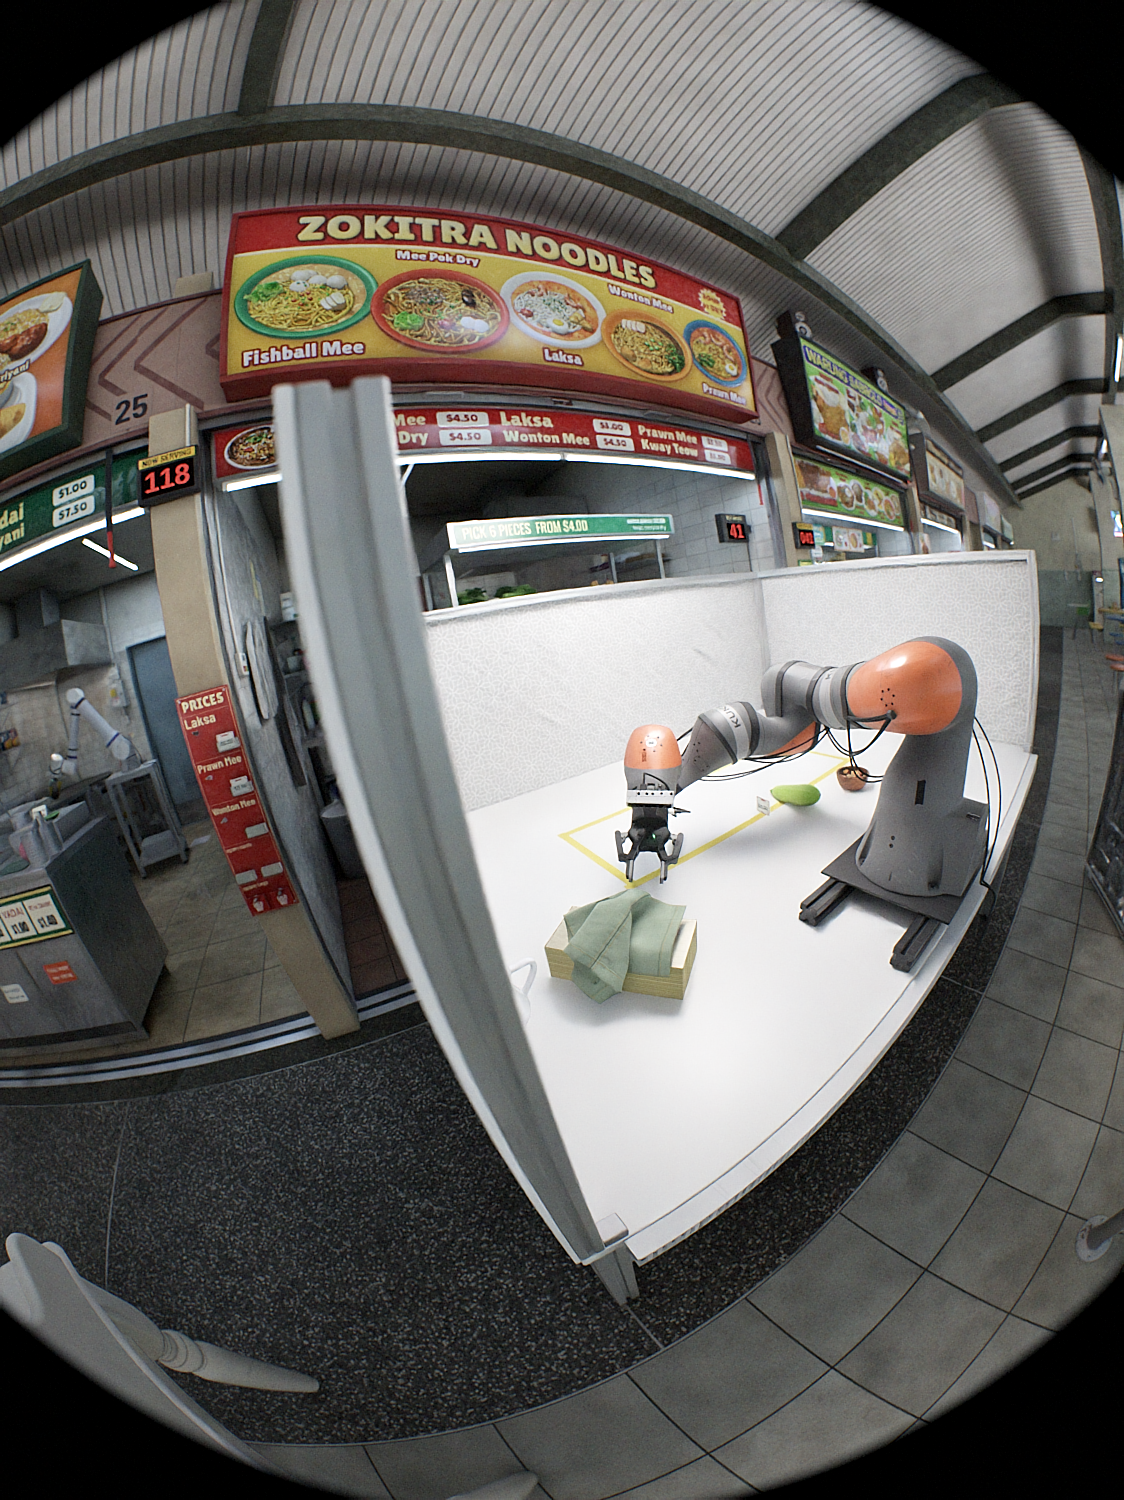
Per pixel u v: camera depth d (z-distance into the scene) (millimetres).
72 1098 771
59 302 435
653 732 979
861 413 2328
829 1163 653
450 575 1747
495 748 1544
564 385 1458
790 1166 689
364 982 1681
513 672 1534
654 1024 586
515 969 647
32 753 2472
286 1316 335
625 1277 359
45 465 714
